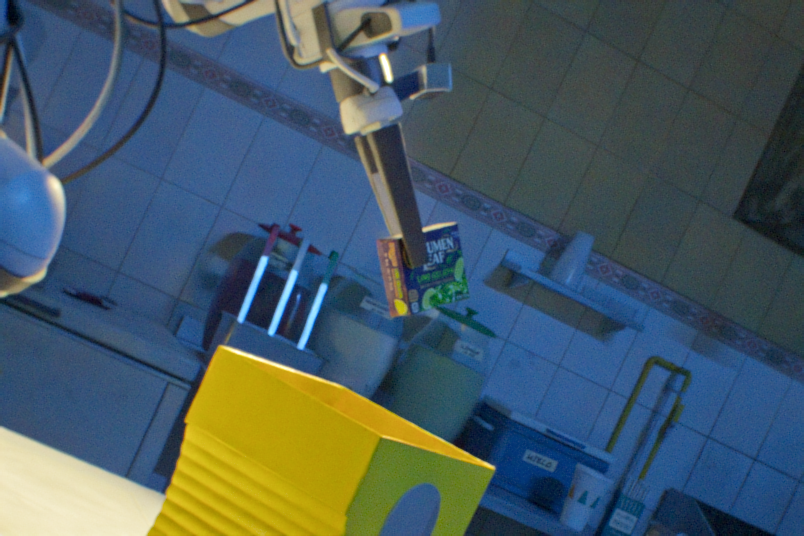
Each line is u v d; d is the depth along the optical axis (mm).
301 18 1539
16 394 4350
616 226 5483
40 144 1207
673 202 5526
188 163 5044
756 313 5692
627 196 5475
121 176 4993
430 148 5253
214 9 1459
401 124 5212
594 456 5265
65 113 4908
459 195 5310
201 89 5012
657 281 5563
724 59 5483
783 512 5872
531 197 5380
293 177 5146
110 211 5003
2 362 4323
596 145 5412
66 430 4407
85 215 4984
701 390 5686
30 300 4265
